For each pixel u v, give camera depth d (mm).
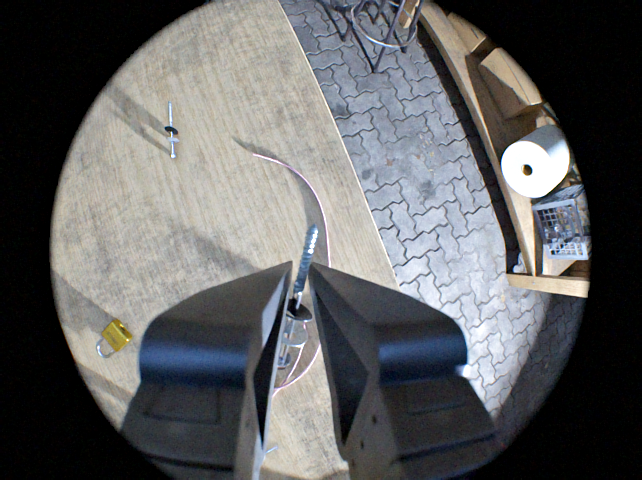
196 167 343
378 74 1339
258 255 352
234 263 348
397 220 1340
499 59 1015
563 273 1494
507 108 1142
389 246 1334
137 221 332
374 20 1311
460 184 1390
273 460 351
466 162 1398
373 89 1333
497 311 1420
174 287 338
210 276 344
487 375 1407
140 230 332
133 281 330
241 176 350
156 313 334
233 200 349
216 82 346
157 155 336
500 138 1191
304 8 1291
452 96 1395
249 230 351
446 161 1384
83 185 320
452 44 1169
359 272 369
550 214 1107
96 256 323
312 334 360
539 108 1242
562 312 1494
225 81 348
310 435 358
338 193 367
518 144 1016
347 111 1321
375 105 1334
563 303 1501
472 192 1401
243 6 351
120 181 329
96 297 322
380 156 1333
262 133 354
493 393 1414
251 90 353
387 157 1339
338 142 367
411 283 1348
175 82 339
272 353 77
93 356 319
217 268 345
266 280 74
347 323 58
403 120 1348
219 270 346
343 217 367
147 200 334
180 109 340
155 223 335
